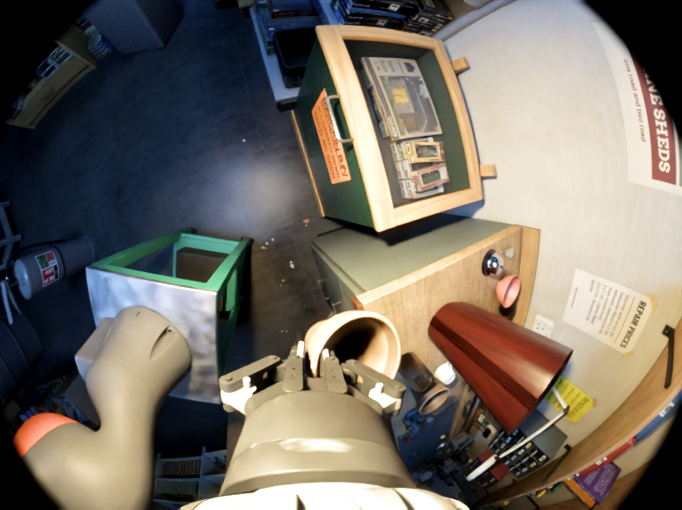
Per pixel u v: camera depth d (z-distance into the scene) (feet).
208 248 2.831
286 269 4.051
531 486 1.188
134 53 1.372
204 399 1.527
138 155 2.407
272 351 4.544
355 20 1.125
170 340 1.191
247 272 3.832
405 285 1.471
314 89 1.702
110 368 0.659
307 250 4.057
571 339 1.388
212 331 1.367
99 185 2.216
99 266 0.969
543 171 1.296
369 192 1.573
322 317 4.636
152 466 0.489
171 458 4.479
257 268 3.869
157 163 2.621
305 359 0.655
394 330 0.748
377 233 2.927
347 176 1.936
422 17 1.016
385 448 0.184
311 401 0.243
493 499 2.015
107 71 1.243
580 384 1.205
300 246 3.991
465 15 0.823
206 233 3.363
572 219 1.170
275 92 2.533
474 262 1.645
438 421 2.663
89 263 2.348
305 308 4.441
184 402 4.267
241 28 2.039
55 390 1.864
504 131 1.496
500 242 1.702
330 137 1.903
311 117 2.169
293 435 0.179
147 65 1.683
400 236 2.540
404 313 1.553
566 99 0.678
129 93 1.796
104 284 0.968
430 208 1.777
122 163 2.312
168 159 2.679
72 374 2.444
